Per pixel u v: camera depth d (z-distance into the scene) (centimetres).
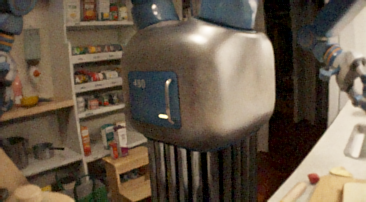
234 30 58.1
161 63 61.8
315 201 39.4
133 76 69.6
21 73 184.3
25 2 41.3
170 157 71.7
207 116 57.9
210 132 58.8
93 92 236.5
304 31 63.9
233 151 69.7
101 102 211.9
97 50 195.7
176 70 59.1
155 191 79.3
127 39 242.6
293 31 382.8
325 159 59.8
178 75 59.0
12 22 41.0
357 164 53.7
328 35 59.5
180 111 60.3
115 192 197.7
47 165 169.6
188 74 57.5
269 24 472.1
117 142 200.0
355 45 125.2
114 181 194.7
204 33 57.0
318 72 383.7
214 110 57.7
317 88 384.7
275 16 493.2
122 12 220.7
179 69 58.5
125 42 245.2
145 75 66.1
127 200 185.5
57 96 203.0
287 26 477.5
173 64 59.4
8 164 66.6
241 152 73.2
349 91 56.1
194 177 67.2
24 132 188.5
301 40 65.4
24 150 164.9
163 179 75.3
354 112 98.4
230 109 59.3
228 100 58.7
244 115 63.1
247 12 58.7
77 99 189.8
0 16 40.4
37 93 196.1
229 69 58.0
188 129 60.2
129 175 246.1
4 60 42.2
